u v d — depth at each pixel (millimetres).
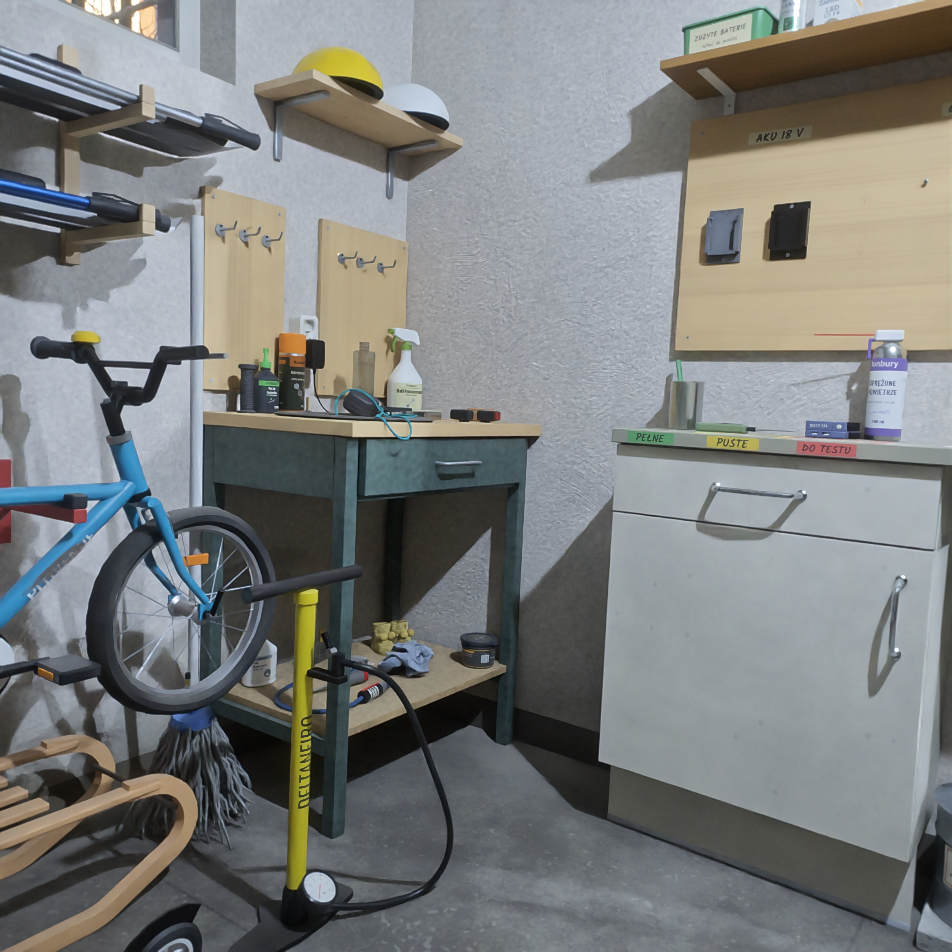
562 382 2173
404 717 2435
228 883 1588
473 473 2004
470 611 2380
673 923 1529
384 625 2316
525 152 2209
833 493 1525
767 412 1872
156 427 1865
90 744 1689
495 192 2269
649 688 1753
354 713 1861
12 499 1293
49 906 1504
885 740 1495
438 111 2140
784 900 1621
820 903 1619
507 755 2207
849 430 1672
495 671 2209
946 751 1700
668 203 1986
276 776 2029
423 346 2438
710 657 1673
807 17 1793
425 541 2466
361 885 1597
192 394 1571
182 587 1955
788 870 1670
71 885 1567
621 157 2051
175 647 1956
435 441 1878
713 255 1892
